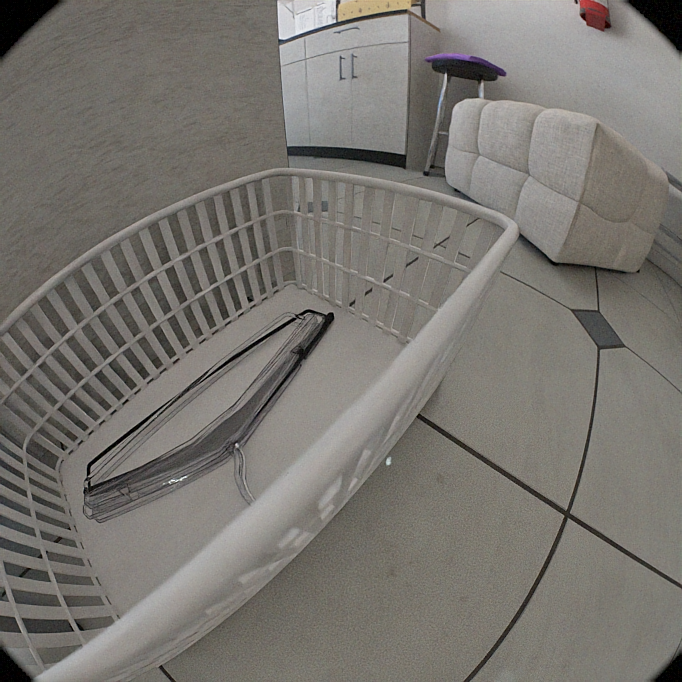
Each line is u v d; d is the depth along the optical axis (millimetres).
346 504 232
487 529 204
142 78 137
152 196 242
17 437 185
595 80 408
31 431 180
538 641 110
